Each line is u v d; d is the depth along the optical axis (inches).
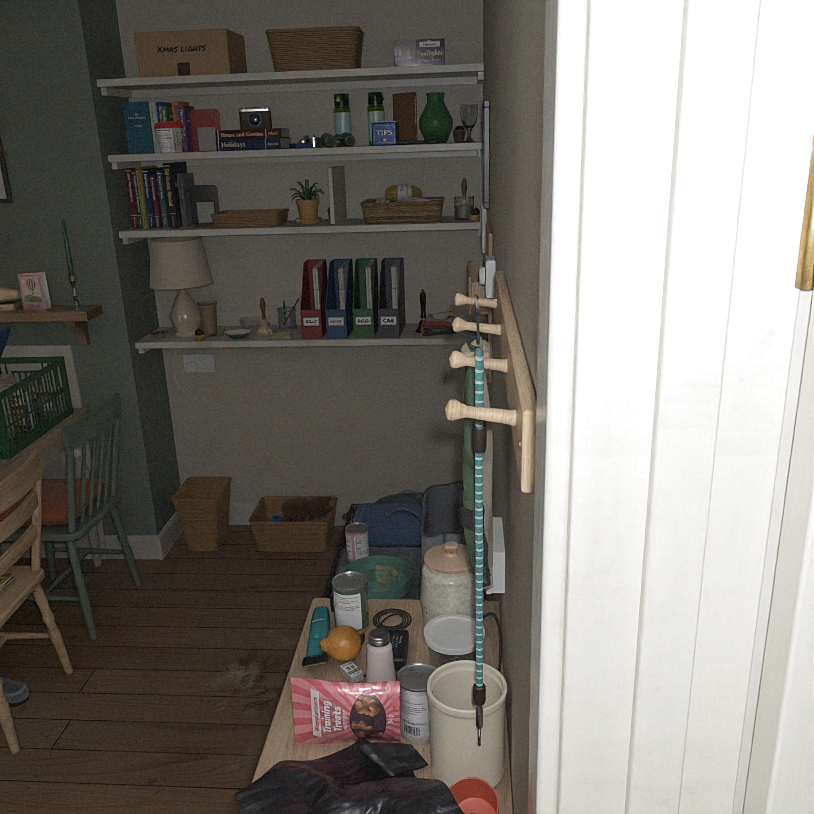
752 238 17.12
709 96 15.85
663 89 16.31
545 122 19.13
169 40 119.27
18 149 123.75
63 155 123.51
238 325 144.56
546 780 22.74
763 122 16.36
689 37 15.54
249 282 141.81
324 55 119.08
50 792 93.61
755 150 16.54
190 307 136.24
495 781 48.95
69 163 123.84
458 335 131.85
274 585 135.52
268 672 113.39
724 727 21.22
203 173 136.25
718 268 16.92
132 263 134.25
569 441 19.42
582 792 22.29
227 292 142.72
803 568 17.87
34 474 100.74
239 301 143.09
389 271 137.96
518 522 41.17
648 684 20.42
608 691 21.14
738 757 21.50
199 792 92.85
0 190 125.82
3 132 123.09
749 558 19.56
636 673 20.58
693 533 18.95
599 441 18.89
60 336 133.27
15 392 116.33
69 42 118.06
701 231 16.70
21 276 126.05
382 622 65.85
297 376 146.85
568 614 20.49
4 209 127.01
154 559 145.41
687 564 19.23
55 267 129.46
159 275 131.51
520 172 37.92
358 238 137.76
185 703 107.70
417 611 67.58
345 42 118.16
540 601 21.30
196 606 130.18
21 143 123.42
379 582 92.45
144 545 144.51
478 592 42.55
